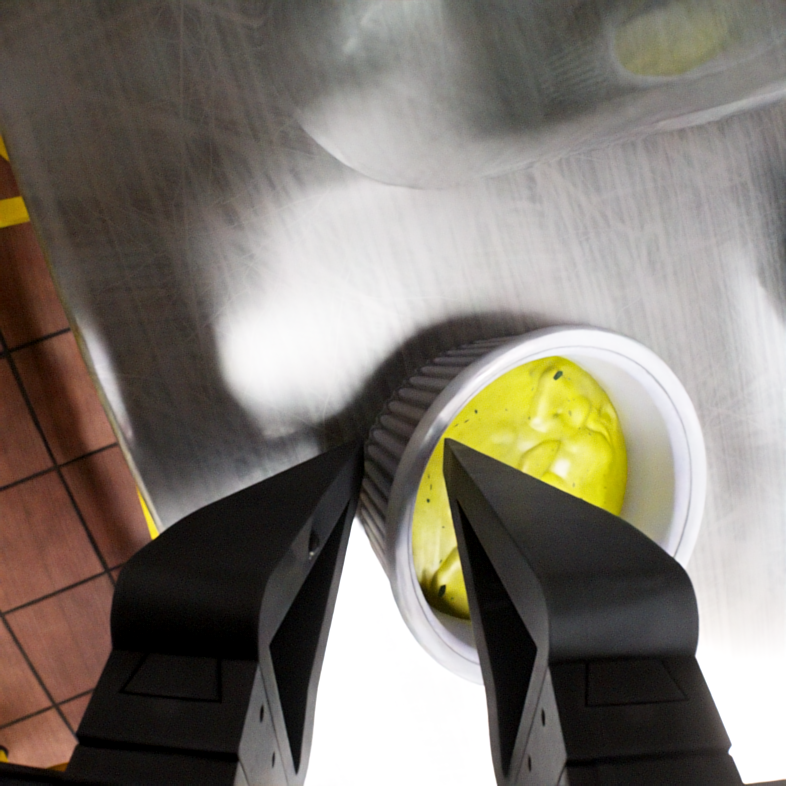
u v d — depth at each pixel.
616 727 0.060
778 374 0.216
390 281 0.158
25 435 0.921
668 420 0.147
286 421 0.154
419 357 0.164
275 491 0.103
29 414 0.920
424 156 0.157
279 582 0.077
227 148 0.140
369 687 0.171
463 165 0.161
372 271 0.156
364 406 0.160
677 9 0.181
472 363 0.124
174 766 0.057
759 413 0.214
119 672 0.067
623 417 0.165
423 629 0.126
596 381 0.163
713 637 0.222
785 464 0.224
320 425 0.157
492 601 0.109
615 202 0.180
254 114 0.141
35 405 0.921
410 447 0.121
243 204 0.143
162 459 0.144
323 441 0.158
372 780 0.176
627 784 0.055
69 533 0.962
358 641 0.168
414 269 0.160
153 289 0.139
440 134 0.158
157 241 0.138
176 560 0.074
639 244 0.185
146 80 0.132
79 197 0.130
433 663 0.178
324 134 0.148
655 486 0.160
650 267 0.187
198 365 0.144
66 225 0.130
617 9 0.173
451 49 0.156
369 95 0.150
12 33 0.120
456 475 0.127
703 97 0.188
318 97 0.146
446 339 0.166
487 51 0.160
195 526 0.085
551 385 0.155
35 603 0.953
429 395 0.132
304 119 0.146
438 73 0.156
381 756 0.176
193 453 0.147
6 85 0.121
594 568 0.072
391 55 0.151
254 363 0.149
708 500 0.210
